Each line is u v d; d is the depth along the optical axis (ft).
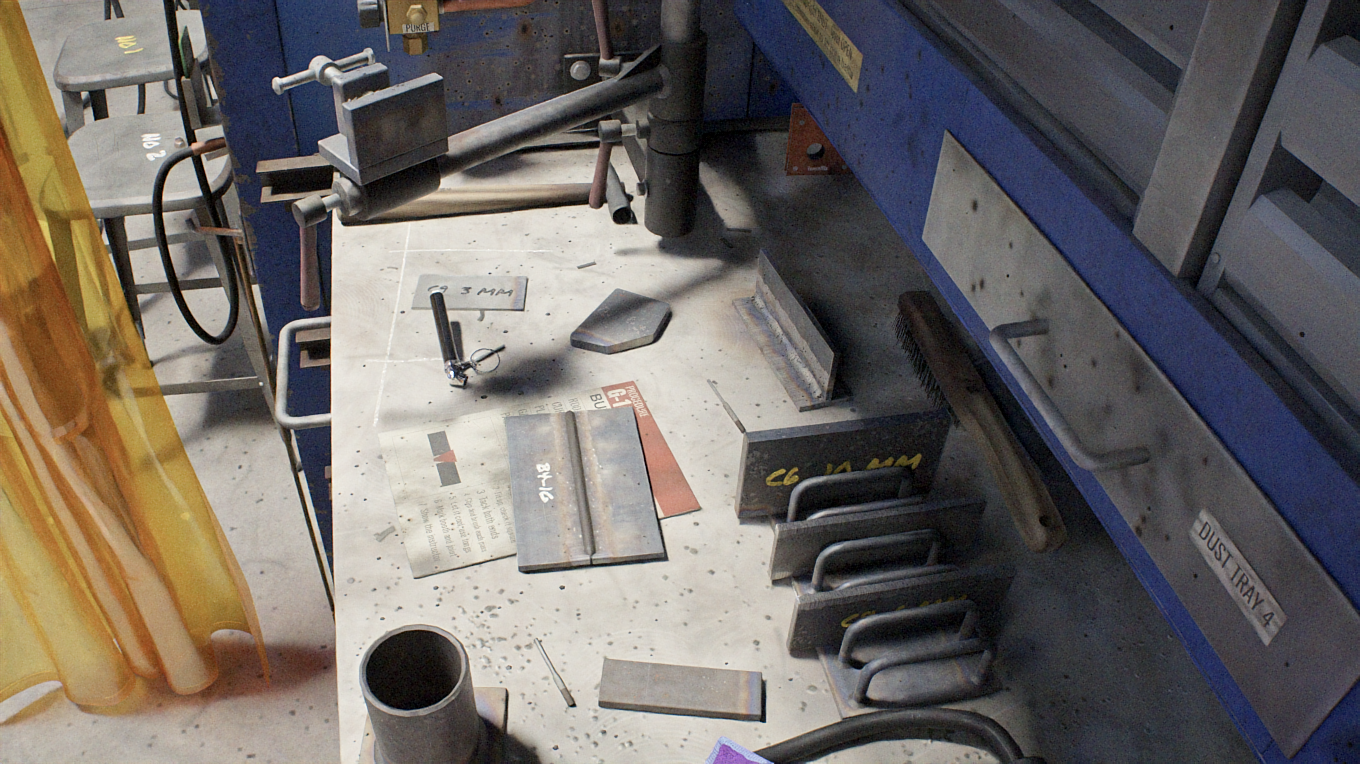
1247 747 2.048
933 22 2.400
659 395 2.827
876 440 2.401
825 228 3.495
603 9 2.875
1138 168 1.755
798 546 2.285
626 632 2.242
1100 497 1.896
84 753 5.020
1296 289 1.431
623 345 2.950
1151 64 1.864
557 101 2.720
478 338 2.977
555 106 2.706
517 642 2.209
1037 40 1.999
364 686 1.784
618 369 2.901
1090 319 1.851
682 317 3.091
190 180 5.484
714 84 3.878
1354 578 1.309
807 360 2.865
